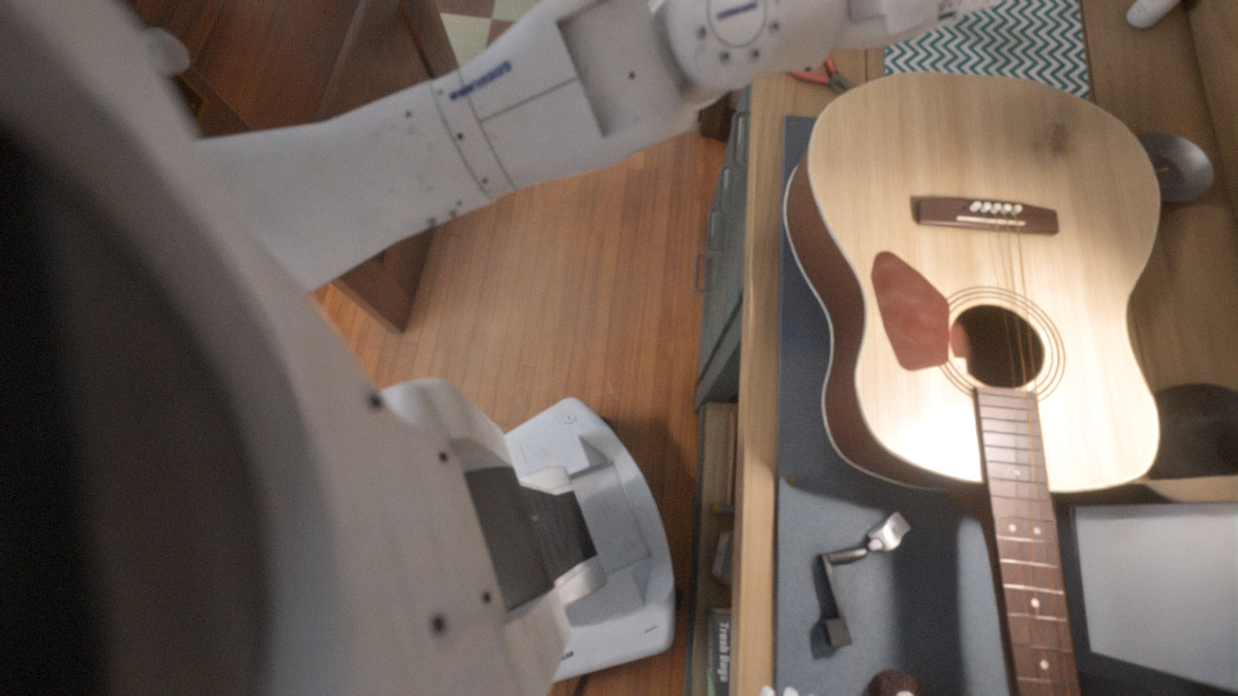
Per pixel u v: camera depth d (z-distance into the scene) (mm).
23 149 82
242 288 113
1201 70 821
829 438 641
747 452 640
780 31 330
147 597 71
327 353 151
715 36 321
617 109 333
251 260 122
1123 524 548
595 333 1616
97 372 76
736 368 1101
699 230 1730
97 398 75
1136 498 531
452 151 325
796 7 330
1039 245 606
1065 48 829
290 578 109
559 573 585
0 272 75
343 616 104
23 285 75
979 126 653
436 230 1705
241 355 116
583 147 334
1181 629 485
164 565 75
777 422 652
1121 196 627
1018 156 641
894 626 582
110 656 63
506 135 328
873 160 635
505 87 320
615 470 1200
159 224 103
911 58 818
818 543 605
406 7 1363
